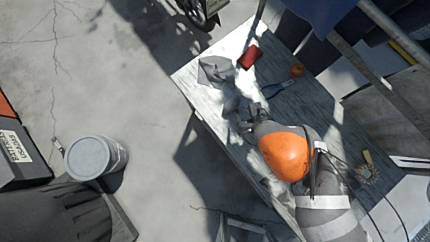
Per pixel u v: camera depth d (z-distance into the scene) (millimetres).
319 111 946
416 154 867
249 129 694
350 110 1082
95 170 1324
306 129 538
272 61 996
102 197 1537
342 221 443
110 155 1350
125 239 1491
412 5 581
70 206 1216
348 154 906
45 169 1582
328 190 482
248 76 981
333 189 483
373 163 898
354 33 747
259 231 1466
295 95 962
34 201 1072
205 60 980
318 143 522
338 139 920
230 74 979
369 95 889
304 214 479
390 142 974
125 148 1685
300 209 497
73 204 1248
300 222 488
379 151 909
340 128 930
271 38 1021
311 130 544
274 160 510
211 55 1003
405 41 416
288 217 854
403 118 856
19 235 866
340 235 433
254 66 991
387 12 622
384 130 954
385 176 887
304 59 1078
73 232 1128
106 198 1548
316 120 937
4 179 1256
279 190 875
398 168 894
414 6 578
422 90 692
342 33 778
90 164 1331
